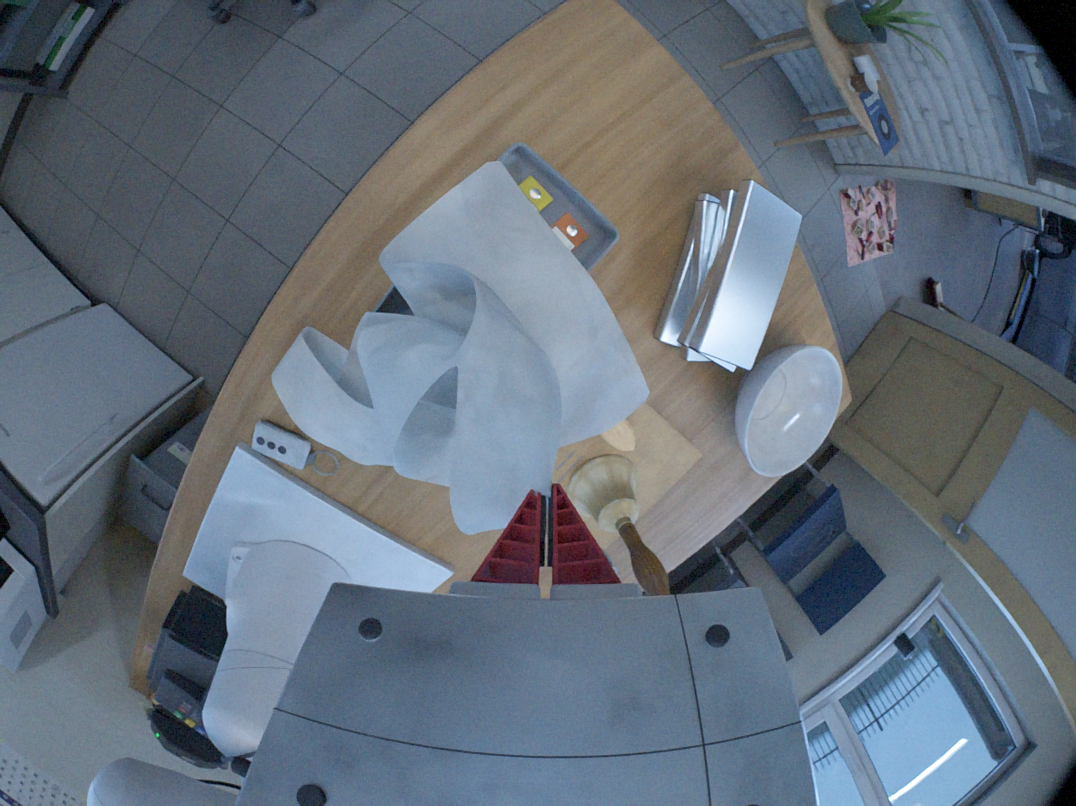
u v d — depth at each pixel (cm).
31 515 45.5
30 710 37.6
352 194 26.0
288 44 71.9
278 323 30.3
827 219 108.6
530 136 24.8
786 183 102.5
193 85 71.6
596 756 5.6
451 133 24.3
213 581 43.6
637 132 24.6
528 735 6.2
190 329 115.1
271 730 6.2
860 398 128.5
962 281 117.2
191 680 42.9
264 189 96.7
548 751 5.9
